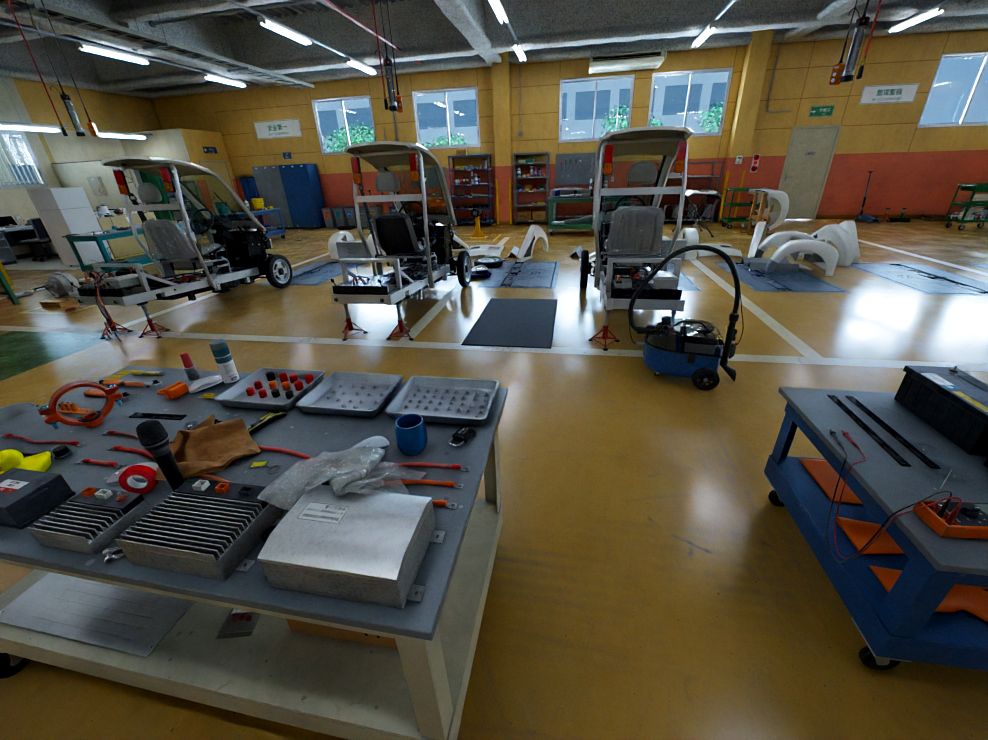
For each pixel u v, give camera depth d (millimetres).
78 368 3354
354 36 8816
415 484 936
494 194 11123
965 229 8020
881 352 3079
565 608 1377
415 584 707
